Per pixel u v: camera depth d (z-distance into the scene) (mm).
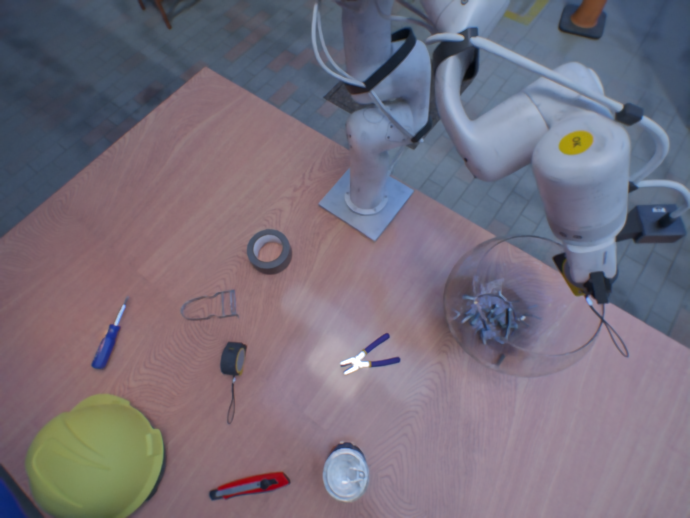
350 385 811
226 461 761
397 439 766
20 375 843
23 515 729
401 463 749
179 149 1084
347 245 944
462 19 359
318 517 718
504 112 357
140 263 943
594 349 824
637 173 339
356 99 664
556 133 318
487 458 748
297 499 730
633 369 805
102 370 841
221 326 872
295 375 823
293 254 939
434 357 829
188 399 810
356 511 719
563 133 314
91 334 875
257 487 732
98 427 667
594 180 295
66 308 902
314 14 530
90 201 1022
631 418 768
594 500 714
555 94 333
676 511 703
